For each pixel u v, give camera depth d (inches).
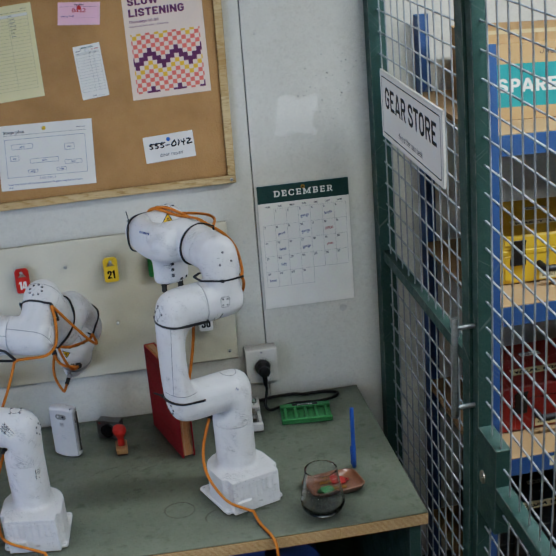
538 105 92.83
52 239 104.44
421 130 89.58
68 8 97.31
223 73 101.59
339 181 107.40
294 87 103.80
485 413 85.12
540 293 96.01
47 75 98.98
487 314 82.37
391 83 96.41
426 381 114.37
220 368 111.69
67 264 104.95
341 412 109.45
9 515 89.71
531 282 98.40
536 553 75.22
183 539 90.91
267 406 110.48
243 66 102.43
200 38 100.31
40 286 93.65
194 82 101.53
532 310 94.52
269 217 107.35
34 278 104.82
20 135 100.26
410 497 94.59
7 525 88.92
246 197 106.45
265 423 108.41
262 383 113.03
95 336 102.14
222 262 88.51
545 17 63.78
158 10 98.81
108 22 98.42
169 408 91.35
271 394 113.60
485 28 75.28
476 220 79.82
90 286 106.05
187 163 103.94
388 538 102.65
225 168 104.73
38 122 100.22
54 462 103.63
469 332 84.17
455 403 84.77
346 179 107.46
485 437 83.89
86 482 100.04
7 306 105.23
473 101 76.89
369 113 105.18
